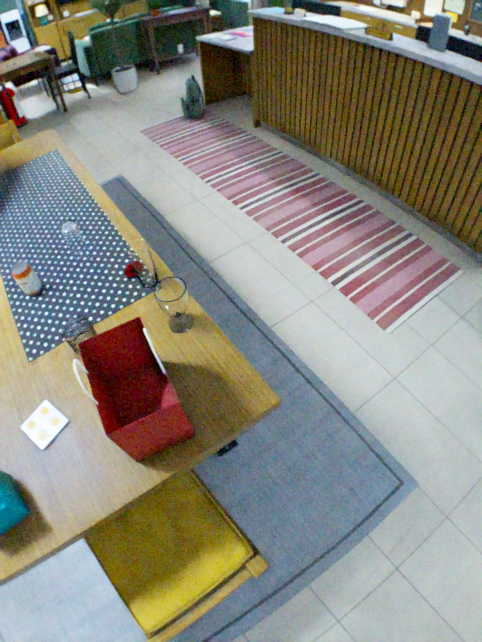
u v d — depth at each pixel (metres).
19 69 3.318
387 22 3.326
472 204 1.996
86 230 1.328
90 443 0.848
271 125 3.140
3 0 4.472
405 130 2.086
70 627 1.127
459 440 1.553
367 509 1.401
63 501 0.762
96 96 4.233
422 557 1.272
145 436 0.738
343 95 2.314
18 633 1.091
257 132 3.294
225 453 1.568
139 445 0.756
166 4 6.207
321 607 1.189
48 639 1.090
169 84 4.277
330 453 1.552
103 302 1.111
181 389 0.932
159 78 4.468
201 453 0.833
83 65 4.297
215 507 1.007
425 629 1.103
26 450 0.833
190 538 0.946
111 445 0.845
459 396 1.682
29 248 1.288
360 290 2.090
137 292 1.130
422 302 2.026
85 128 3.611
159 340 1.023
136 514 0.989
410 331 1.919
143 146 3.230
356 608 1.179
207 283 2.155
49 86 3.801
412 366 1.794
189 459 0.824
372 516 1.382
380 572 1.252
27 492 0.770
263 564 0.633
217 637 1.129
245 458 1.553
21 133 3.743
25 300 1.131
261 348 1.881
